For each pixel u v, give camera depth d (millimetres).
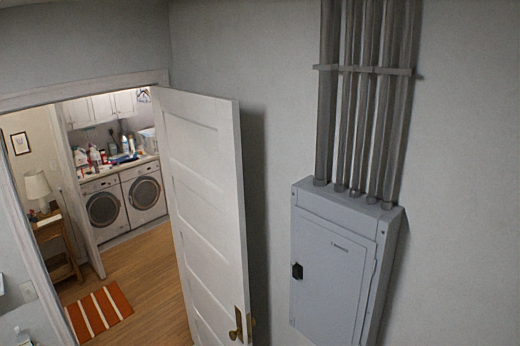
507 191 642
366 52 765
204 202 1425
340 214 897
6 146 2568
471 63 631
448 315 837
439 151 745
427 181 791
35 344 1398
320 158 973
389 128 833
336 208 903
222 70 1330
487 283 727
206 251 1547
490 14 569
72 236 3267
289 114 1103
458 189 732
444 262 810
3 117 2491
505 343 714
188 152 1423
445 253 801
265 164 1288
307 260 1057
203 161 1315
